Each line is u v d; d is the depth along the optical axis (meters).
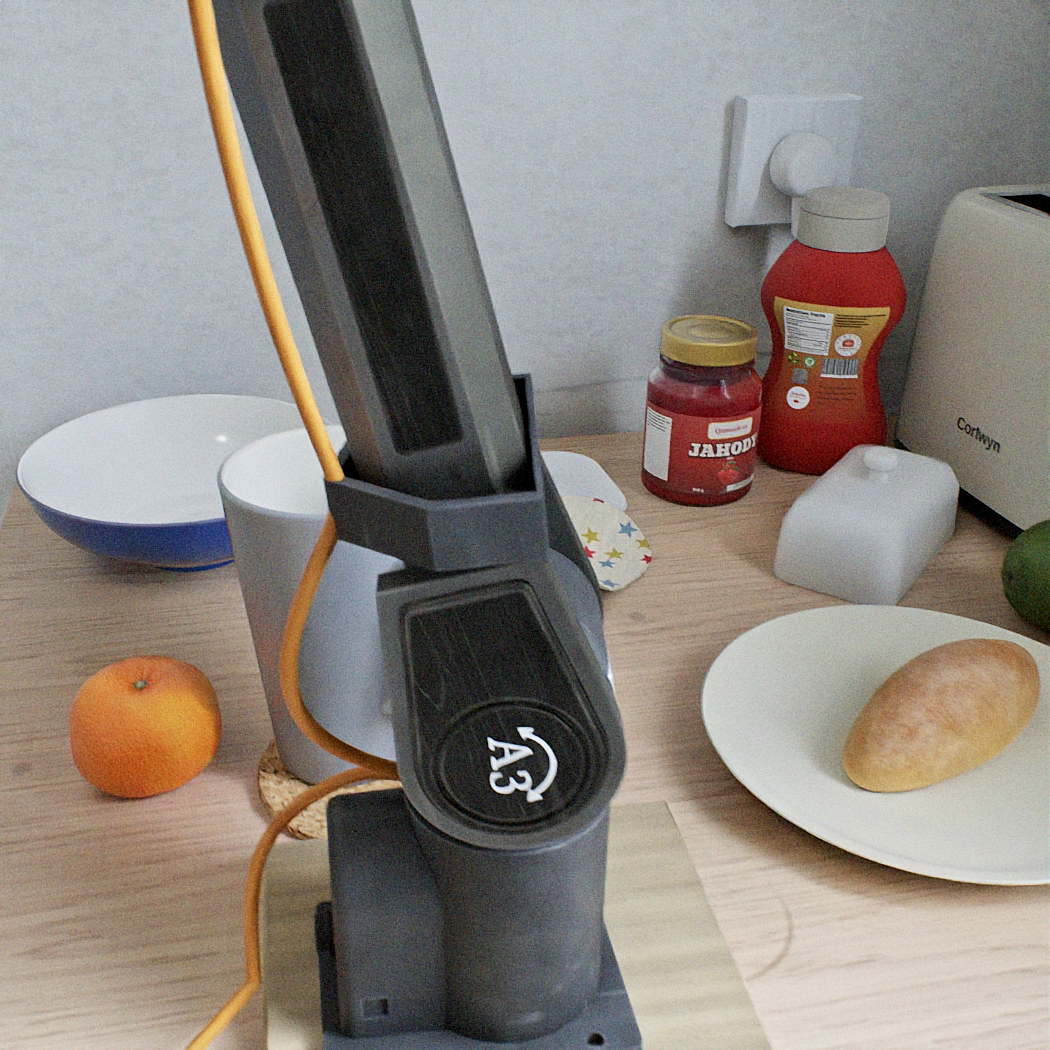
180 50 0.715
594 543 0.716
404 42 0.266
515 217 0.805
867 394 0.788
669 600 0.671
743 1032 0.400
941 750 0.513
